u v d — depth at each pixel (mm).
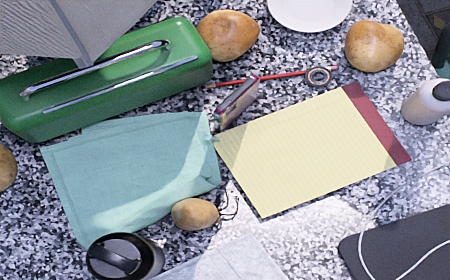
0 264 1290
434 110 1202
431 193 1309
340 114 1323
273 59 1346
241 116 1330
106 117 1289
